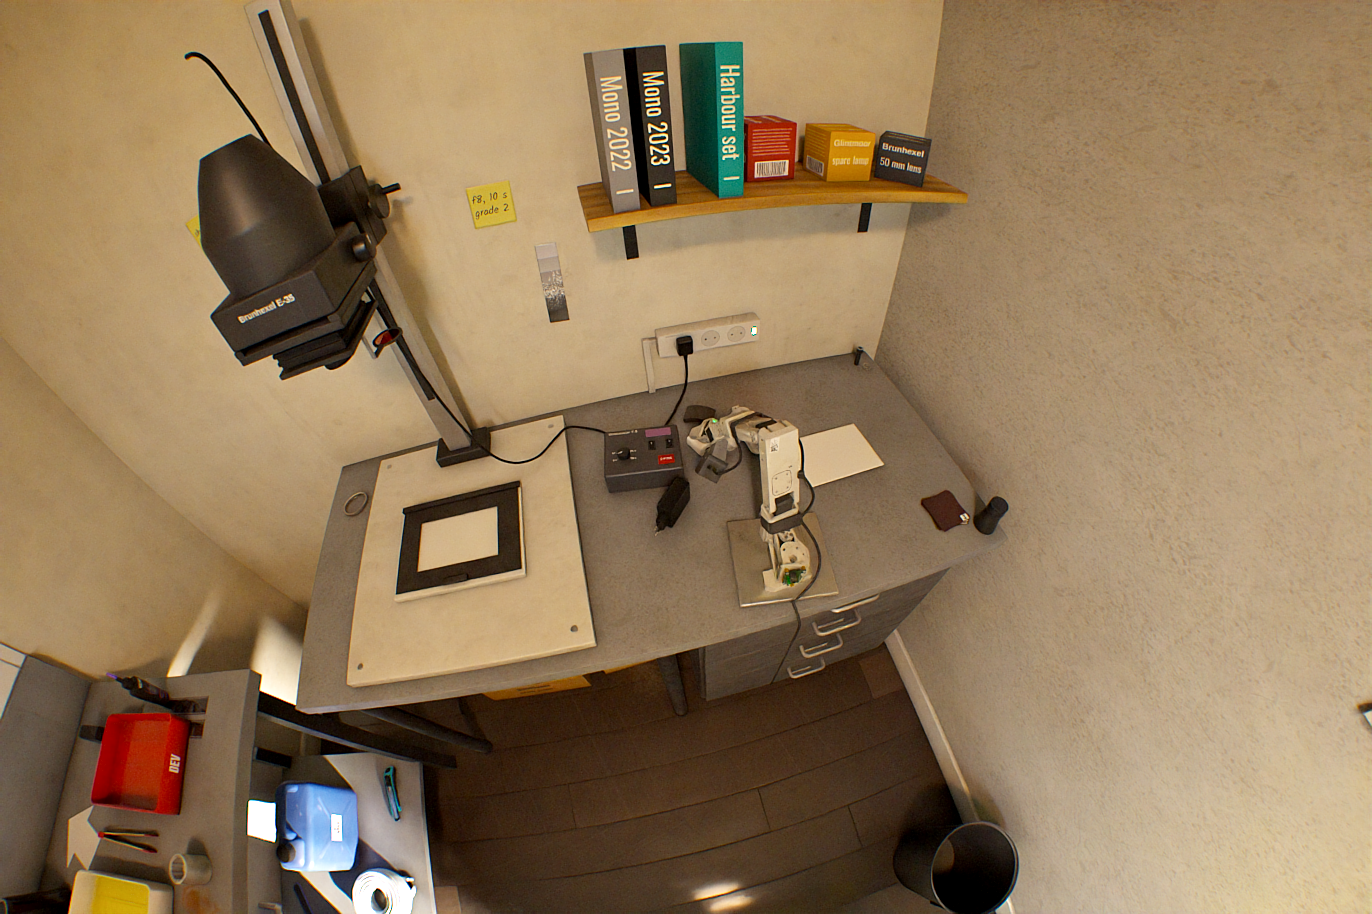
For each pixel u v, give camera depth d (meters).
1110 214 0.433
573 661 0.700
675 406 1.047
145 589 0.769
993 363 0.766
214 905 0.333
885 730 1.253
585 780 1.229
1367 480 0.185
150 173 0.410
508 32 0.485
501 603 0.747
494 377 0.963
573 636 0.705
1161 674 0.468
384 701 0.663
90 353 0.552
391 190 0.558
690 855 1.075
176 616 0.854
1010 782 0.844
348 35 0.410
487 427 1.062
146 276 0.522
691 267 0.879
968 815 1.000
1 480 0.414
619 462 0.886
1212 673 0.378
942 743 1.131
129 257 0.481
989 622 0.911
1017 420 0.739
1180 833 0.382
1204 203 0.297
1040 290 0.607
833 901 0.950
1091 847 0.567
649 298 0.913
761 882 1.010
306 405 0.864
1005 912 0.791
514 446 0.981
